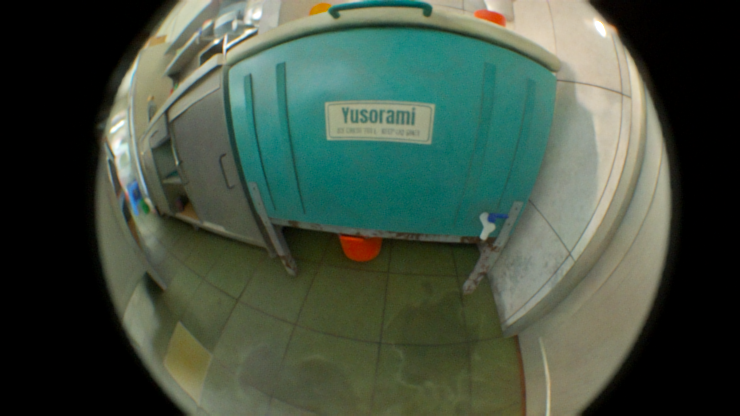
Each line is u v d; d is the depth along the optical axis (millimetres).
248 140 345
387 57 242
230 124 395
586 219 221
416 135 316
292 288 621
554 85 199
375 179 375
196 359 207
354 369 388
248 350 358
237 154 457
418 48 227
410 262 770
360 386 340
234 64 248
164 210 727
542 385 166
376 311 573
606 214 158
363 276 703
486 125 282
